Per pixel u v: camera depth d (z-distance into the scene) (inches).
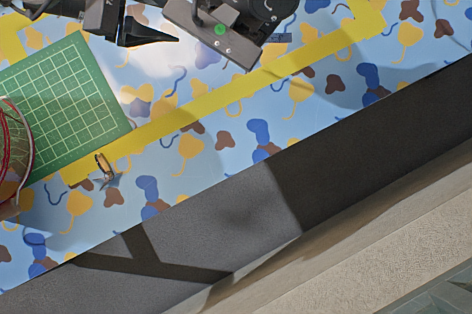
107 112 42.16
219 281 69.71
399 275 42.94
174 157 42.08
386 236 43.11
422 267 42.97
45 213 41.85
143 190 41.94
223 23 25.96
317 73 42.43
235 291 56.14
